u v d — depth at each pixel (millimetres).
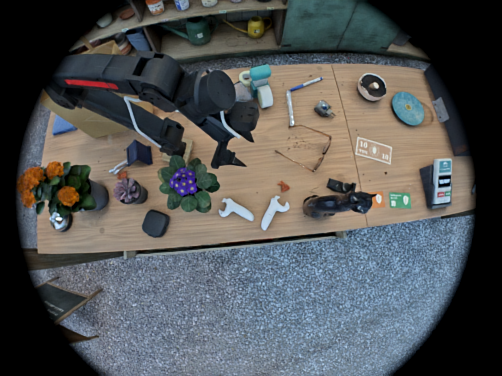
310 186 653
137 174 669
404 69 732
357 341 1389
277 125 691
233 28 1754
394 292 1439
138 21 1316
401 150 671
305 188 653
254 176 662
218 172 666
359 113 696
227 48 1711
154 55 298
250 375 1362
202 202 545
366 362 1354
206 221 639
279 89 715
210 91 294
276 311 1442
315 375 1350
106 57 294
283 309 1442
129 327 1427
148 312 1450
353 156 669
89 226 641
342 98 707
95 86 320
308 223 634
